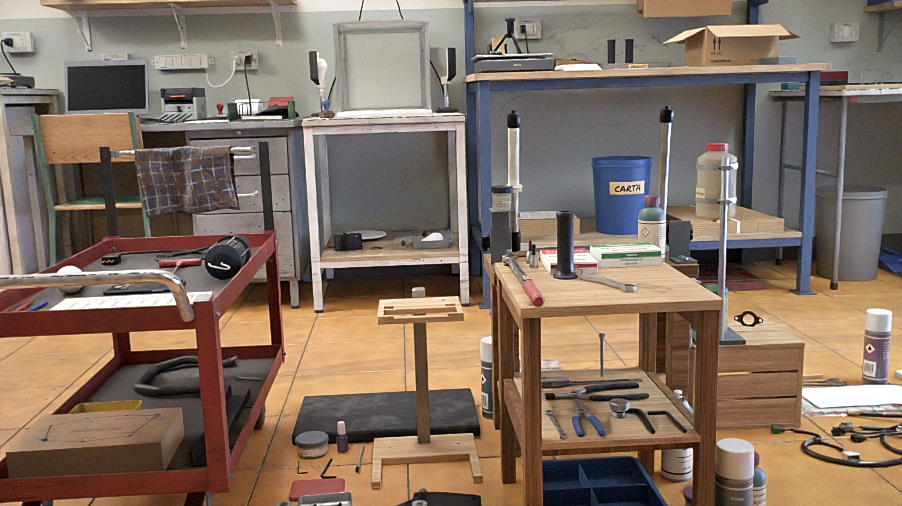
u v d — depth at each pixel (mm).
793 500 1734
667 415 1565
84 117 3139
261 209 3326
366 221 3933
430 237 3450
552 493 1727
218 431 1477
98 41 3716
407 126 3247
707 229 3393
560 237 1602
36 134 3130
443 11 3782
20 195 3436
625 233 3451
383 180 3903
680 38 3416
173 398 1954
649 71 3191
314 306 3347
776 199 4034
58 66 3725
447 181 3922
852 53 3929
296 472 1933
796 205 4045
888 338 2348
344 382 2533
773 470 1872
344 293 3680
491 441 2073
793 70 3224
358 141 3864
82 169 3761
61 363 2802
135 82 3552
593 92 3888
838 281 3628
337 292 3703
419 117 3219
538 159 3929
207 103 3792
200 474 1493
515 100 3873
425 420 2017
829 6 3883
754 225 3409
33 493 1480
